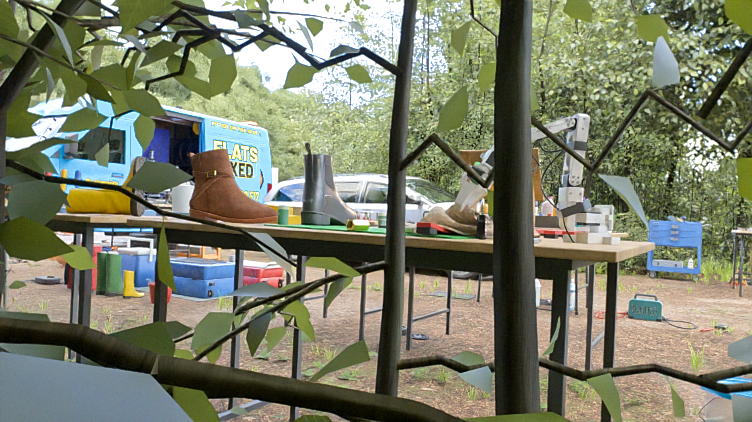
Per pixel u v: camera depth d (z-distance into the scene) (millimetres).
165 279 403
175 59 592
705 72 8033
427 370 2765
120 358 113
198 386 99
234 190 1502
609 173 11035
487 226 1105
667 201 10729
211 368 101
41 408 72
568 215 1091
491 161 1085
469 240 987
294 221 1641
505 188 364
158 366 102
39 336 140
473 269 985
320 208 1434
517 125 361
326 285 4170
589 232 1131
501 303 362
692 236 8394
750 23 336
